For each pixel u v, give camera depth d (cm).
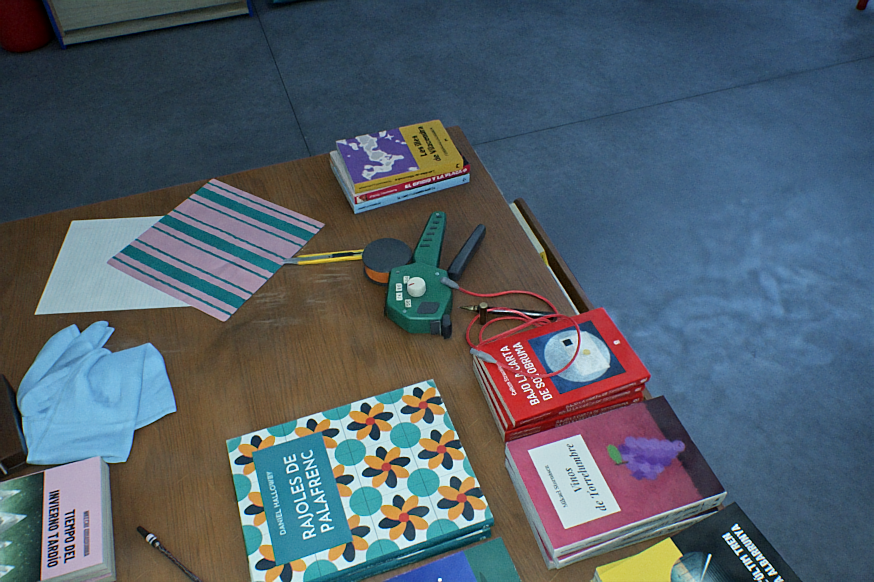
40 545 83.9
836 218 255.4
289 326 111.6
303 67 327.5
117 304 115.2
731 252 245.4
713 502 86.4
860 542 178.7
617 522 83.4
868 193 263.8
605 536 83.1
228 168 280.6
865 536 179.7
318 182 134.2
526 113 300.7
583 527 83.1
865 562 175.4
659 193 266.0
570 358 99.4
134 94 315.7
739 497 187.1
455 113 301.7
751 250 245.8
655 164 277.1
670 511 84.2
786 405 205.1
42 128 300.4
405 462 91.5
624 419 92.4
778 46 331.5
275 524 86.4
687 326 224.6
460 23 350.9
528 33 343.5
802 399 206.3
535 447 90.0
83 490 88.4
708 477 86.9
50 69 330.6
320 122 299.4
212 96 313.5
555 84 314.5
